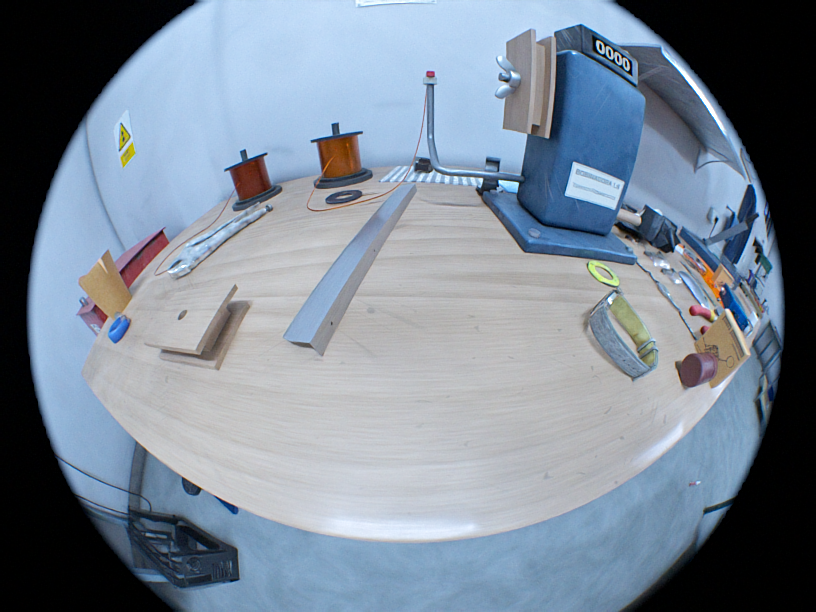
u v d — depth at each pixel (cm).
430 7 17.1
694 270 24.2
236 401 12.0
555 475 8.5
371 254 21.4
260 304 18.4
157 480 49.1
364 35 24.9
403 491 8.9
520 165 54.0
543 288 18.6
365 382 13.3
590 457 8.6
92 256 32.7
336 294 16.4
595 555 31.3
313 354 14.7
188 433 9.7
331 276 18.5
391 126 47.6
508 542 50.6
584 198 19.7
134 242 58.8
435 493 8.8
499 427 10.9
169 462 7.7
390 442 10.8
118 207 39.5
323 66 31.4
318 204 35.9
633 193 50.4
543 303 17.3
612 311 15.4
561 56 8.0
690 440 45.7
